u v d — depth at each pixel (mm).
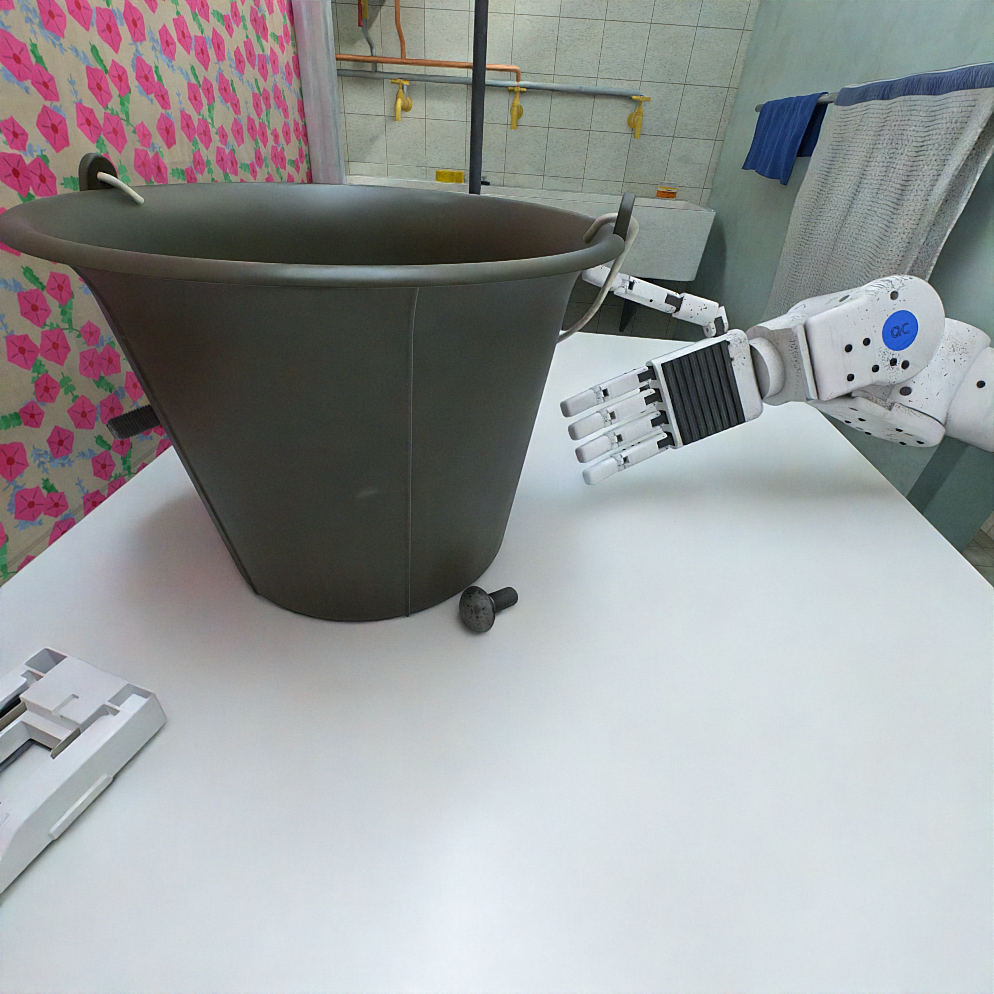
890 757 291
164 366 231
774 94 1451
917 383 426
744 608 381
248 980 200
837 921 226
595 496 489
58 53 356
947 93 712
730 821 258
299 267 172
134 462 471
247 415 234
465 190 1883
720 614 374
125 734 253
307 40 683
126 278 196
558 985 204
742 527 463
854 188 916
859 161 902
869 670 341
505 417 285
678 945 217
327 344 209
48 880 221
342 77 1810
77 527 409
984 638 370
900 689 330
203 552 395
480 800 260
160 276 170
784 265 1150
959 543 815
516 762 277
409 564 314
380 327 208
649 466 541
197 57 497
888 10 984
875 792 274
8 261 338
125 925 211
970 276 748
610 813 258
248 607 353
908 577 420
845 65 1114
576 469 528
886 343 390
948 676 340
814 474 549
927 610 390
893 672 340
